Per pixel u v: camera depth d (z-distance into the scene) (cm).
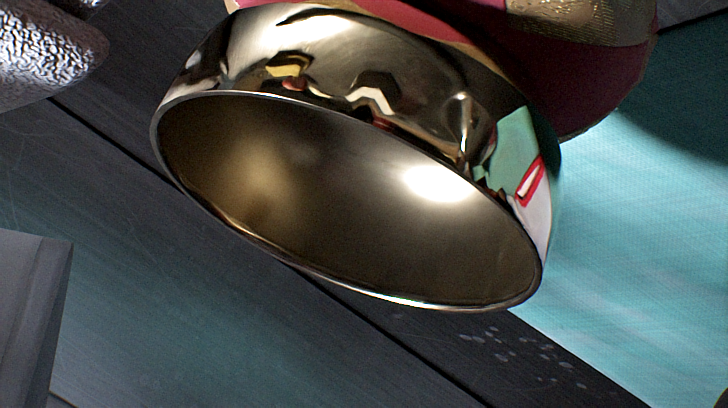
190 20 46.4
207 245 59.6
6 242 7.6
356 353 63.2
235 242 60.4
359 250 35.4
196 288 59.0
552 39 29.9
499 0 29.4
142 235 57.9
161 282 58.1
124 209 57.6
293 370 61.2
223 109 34.4
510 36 30.0
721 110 38.5
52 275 7.4
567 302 53.1
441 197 35.1
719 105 38.3
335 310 62.9
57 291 7.4
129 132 56.5
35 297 7.3
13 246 7.6
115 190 57.5
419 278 34.6
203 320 59.0
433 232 35.0
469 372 64.6
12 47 38.0
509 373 62.6
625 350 54.8
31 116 55.9
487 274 33.3
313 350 61.9
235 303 60.0
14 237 7.7
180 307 58.5
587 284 51.2
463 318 59.3
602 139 42.2
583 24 29.8
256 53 28.5
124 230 57.5
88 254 56.4
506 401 65.9
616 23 30.2
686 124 39.8
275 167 35.5
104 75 52.8
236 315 59.9
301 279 62.1
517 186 28.2
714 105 38.4
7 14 37.8
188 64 30.2
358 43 28.0
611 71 31.0
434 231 35.0
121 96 53.8
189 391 58.1
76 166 56.7
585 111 32.1
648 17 31.2
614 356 55.6
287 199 35.6
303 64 27.9
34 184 55.5
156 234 58.3
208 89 28.7
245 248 60.7
